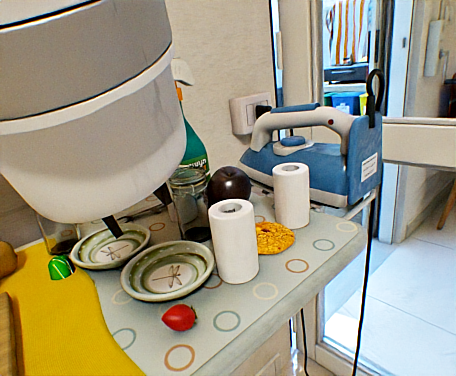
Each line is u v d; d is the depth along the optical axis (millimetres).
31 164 97
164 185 152
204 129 674
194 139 489
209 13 621
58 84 74
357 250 349
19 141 90
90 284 338
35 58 68
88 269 368
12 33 64
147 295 274
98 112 94
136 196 124
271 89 785
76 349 257
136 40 81
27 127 79
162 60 93
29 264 395
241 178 436
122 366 235
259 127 538
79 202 112
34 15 64
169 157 127
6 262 362
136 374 227
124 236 411
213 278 322
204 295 300
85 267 336
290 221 387
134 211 483
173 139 127
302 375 1096
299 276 306
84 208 115
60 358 250
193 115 648
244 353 246
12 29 64
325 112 444
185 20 590
